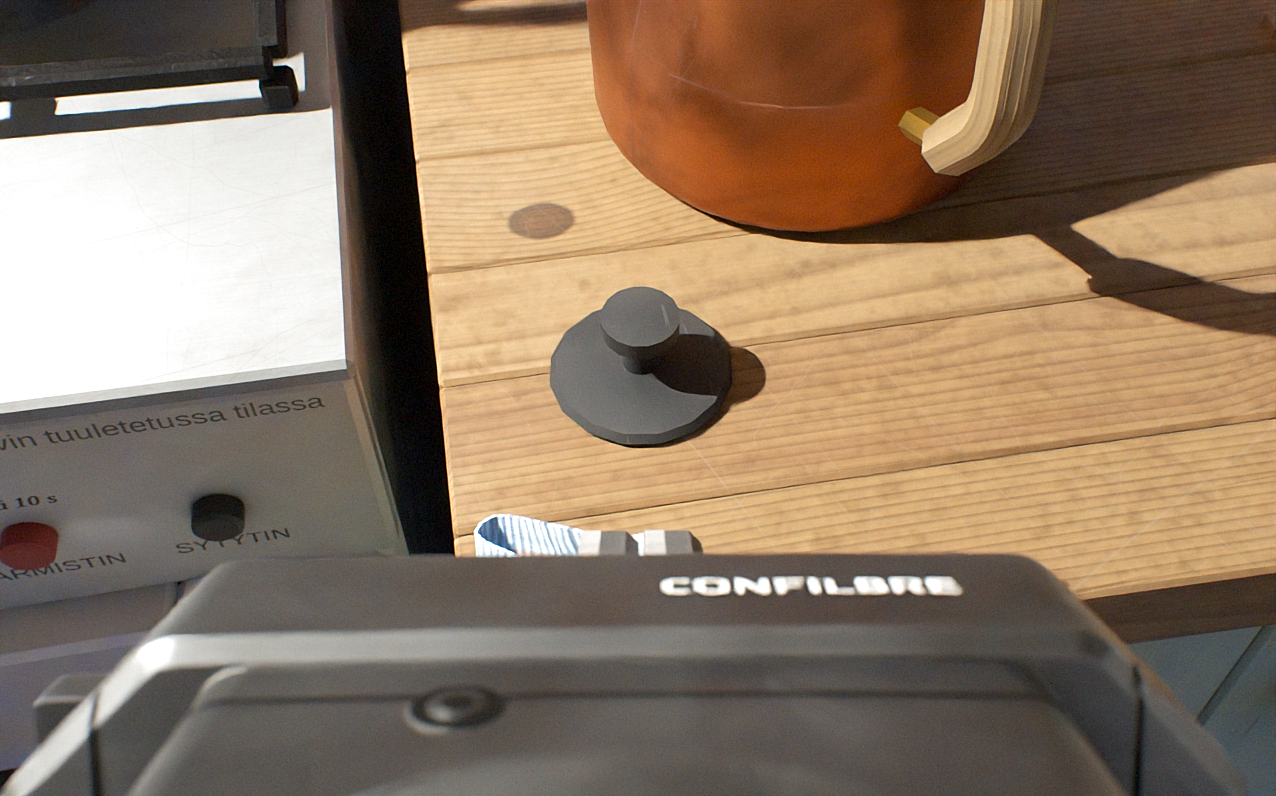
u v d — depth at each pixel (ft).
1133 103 1.659
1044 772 0.365
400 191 2.751
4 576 1.598
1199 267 1.496
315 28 1.730
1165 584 1.262
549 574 0.485
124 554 1.605
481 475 1.334
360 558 0.504
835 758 0.371
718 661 0.432
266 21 1.616
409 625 0.441
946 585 0.471
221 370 1.395
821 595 0.464
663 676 0.421
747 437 1.360
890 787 0.356
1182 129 1.630
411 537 1.881
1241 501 1.313
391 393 1.876
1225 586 1.279
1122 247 1.516
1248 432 1.362
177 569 1.647
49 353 1.409
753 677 0.420
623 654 0.432
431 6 1.784
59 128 1.614
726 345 1.437
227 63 1.575
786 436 1.361
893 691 0.411
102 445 1.446
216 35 1.720
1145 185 1.574
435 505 2.466
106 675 0.508
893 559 0.499
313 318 1.437
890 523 1.298
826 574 0.484
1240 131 1.626
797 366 1.416
